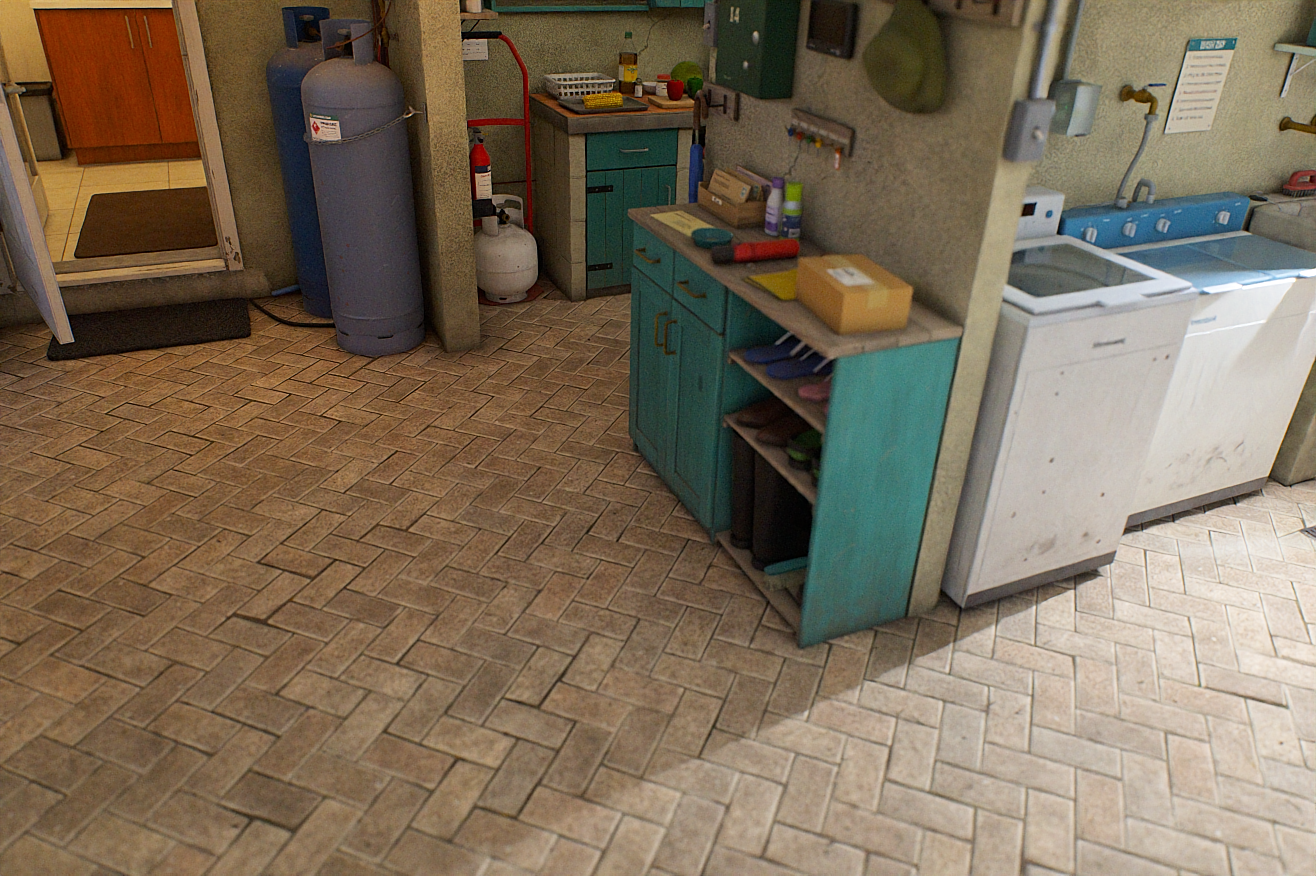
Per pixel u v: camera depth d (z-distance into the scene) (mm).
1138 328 2402
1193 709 2382
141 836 1964
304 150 3973
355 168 3635
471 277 3965
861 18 2380
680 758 2190
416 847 1963
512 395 3743
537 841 1985
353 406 3623
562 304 4589
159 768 2115
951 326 2226
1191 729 2319
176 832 1975
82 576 2686
